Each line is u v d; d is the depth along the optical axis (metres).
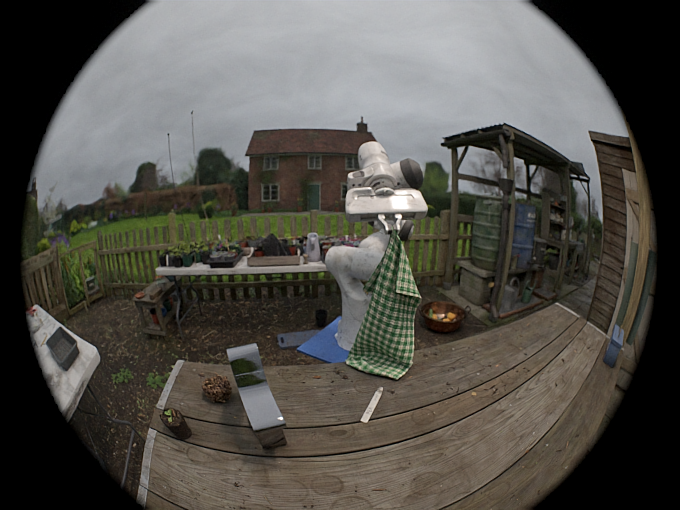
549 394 0.327
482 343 0.667
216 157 22.487
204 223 2.556
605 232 0.930
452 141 2.609
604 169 0.716
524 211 2.500
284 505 0.187
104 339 1.378
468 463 0.247
